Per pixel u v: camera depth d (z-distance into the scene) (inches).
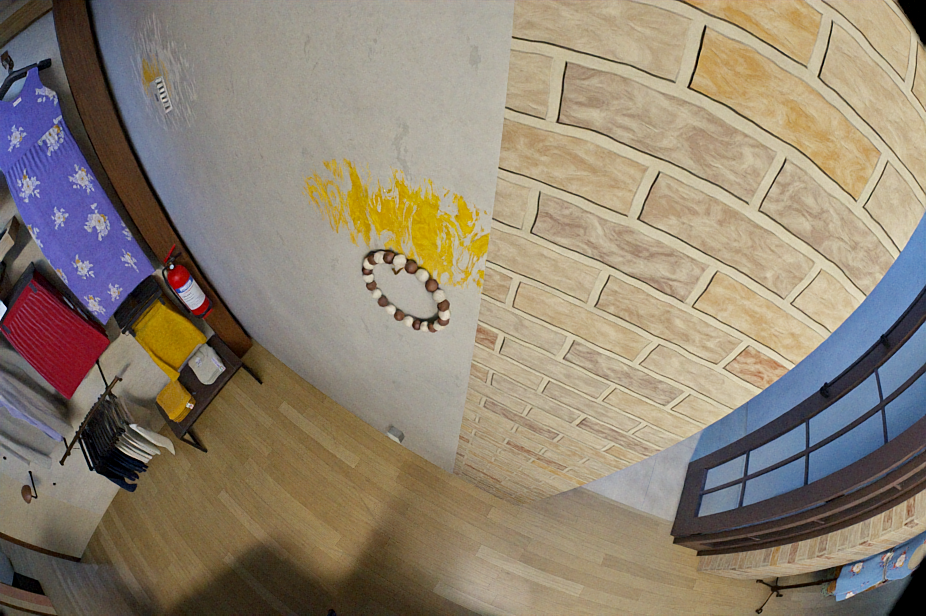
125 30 17.24
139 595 39.15
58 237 29.26
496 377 26.76
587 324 17.09
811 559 19.68
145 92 24.86
